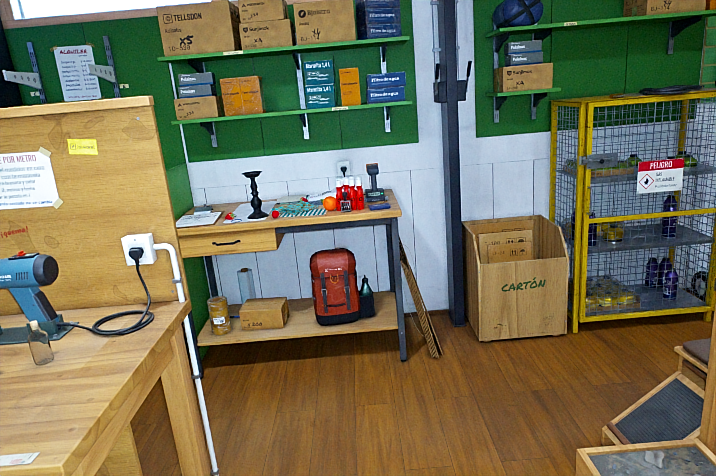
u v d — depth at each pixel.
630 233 2.751
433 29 2.796
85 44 2.814
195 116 2.694
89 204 1.394
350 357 2.879
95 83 2.871
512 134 3.016
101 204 1.395
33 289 1.291
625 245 2.773
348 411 2.393
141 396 1.227
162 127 2.948
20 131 1.335
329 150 3.015
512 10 2.537
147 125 1.340
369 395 2.504
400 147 3.027
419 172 3.072
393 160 3.048
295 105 2.936
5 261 1.258
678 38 2.890
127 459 1.275
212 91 2.698
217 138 2.976
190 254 2.581
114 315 1.386
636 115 3.003
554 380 2.497
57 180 1.373
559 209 3.124
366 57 2.874
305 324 2.861
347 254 2.728
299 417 2.380
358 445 2.157
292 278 3.238
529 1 2.520
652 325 2.945
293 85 2.905
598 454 1.643
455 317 3.124
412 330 3.135
